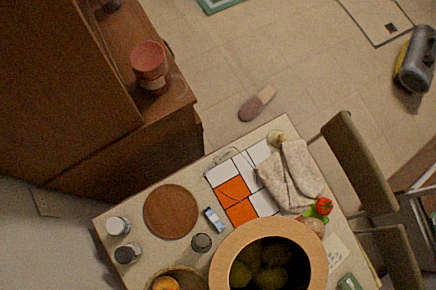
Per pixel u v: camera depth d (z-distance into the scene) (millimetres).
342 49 1852
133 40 802
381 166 1676
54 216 728
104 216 898
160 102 760
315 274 569
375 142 1710
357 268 856
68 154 654
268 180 887
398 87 1797
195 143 1169
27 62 333
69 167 722
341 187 1651
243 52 1835
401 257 811
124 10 828
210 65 1814
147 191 915
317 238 585
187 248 878
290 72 1806
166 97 763
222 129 1726
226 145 948
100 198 1155
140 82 699
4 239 455
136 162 992
